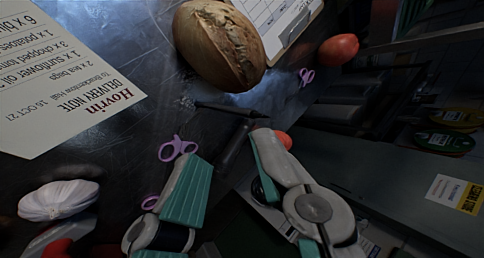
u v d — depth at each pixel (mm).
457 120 1184
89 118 159
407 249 1081
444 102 1653
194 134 245
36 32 120
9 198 149
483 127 1347
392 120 1334
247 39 148
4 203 148
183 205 63
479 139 1303
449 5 1444
